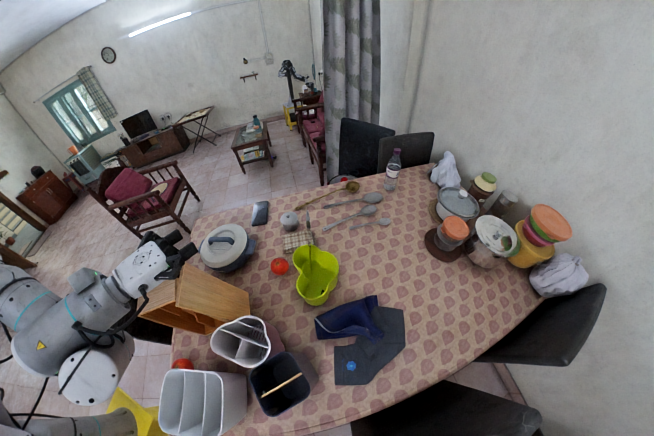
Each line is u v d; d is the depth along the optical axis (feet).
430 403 1.235
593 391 0.882
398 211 2.573
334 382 1.270
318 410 1.117
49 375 0.337
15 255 3.436
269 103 11.494
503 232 1.697
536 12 0.998
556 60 1.064
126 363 0.721
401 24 2.654
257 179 7.478
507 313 1.449
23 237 5.922
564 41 0.908
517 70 1.513
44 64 3.990
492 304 1.548
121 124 8.203
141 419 0.967
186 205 6.678
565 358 0.692
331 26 2.743
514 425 0.568
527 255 1.546
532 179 1.783
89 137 7.945
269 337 1.229
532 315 1.496
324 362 1.392
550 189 1.573
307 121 7.780
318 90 10.584
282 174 7.587
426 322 1.549
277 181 7.272
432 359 1.311
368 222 2.472
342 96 3.679
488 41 1.678
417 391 1.151
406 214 2.525
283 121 12.219
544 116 1.421
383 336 1.416
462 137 2.761
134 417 0.959
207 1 6.146
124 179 4.342
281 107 11.948
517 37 1.324
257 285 1.933
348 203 2.742
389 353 1.365
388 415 1.288
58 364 0.386
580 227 1.275
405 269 1.966
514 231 1.666
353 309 1.618
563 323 0.986
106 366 0.536
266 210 2.700
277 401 1.004
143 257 0.940
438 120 3.172
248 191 6.966
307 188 6.841
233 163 8.632
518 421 0.576
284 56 9.588
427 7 2.231
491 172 2.397
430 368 1.262
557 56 1.037
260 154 7.933
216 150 9.986
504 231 1.714
